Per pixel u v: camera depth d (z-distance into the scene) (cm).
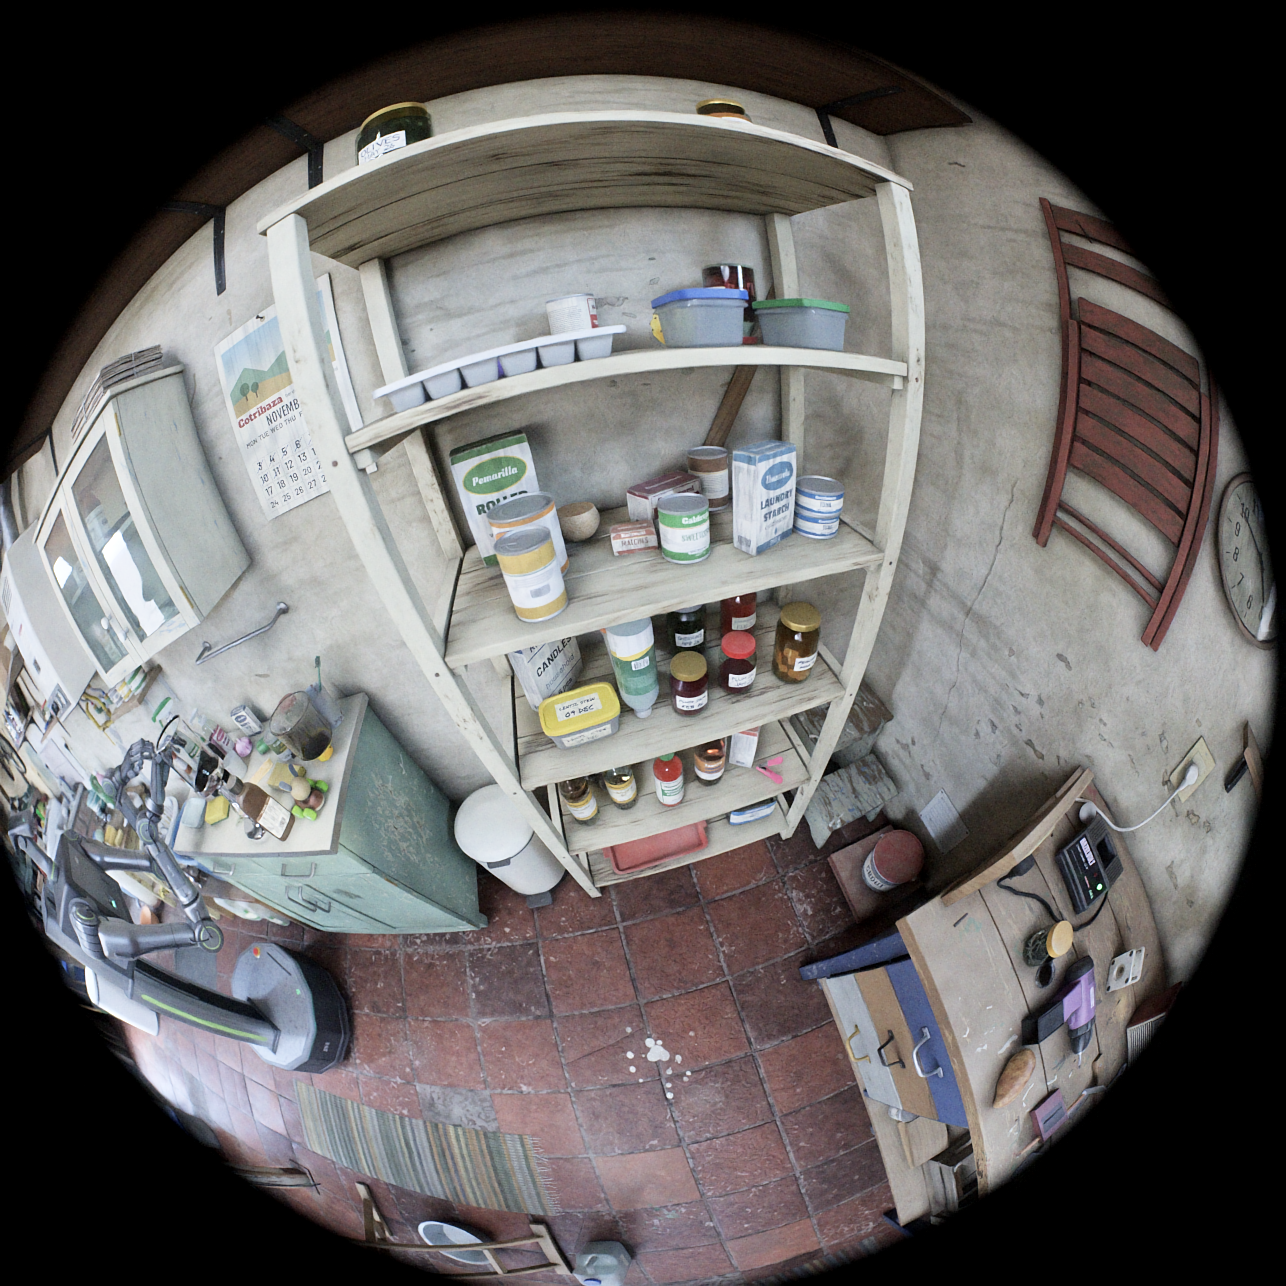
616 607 54.6
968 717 85.5
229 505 54.2
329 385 27.4
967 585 78.1
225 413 42.1
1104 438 25.3
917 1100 26.3
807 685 81.9
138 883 79.3
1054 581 50.6
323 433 29.7
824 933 106.2
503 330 53.1
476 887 125.8
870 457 83.0
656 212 41.5
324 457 31.3
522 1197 35.4
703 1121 62.8
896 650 114.1
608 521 75.2
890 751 126.0
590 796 96.9
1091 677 43.6
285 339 21.3
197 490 44.1
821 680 82.3
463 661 52.9
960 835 89.4
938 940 36.9
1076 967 18.1
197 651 70.3
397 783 100.1
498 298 48.8
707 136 16.0
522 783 74.3
